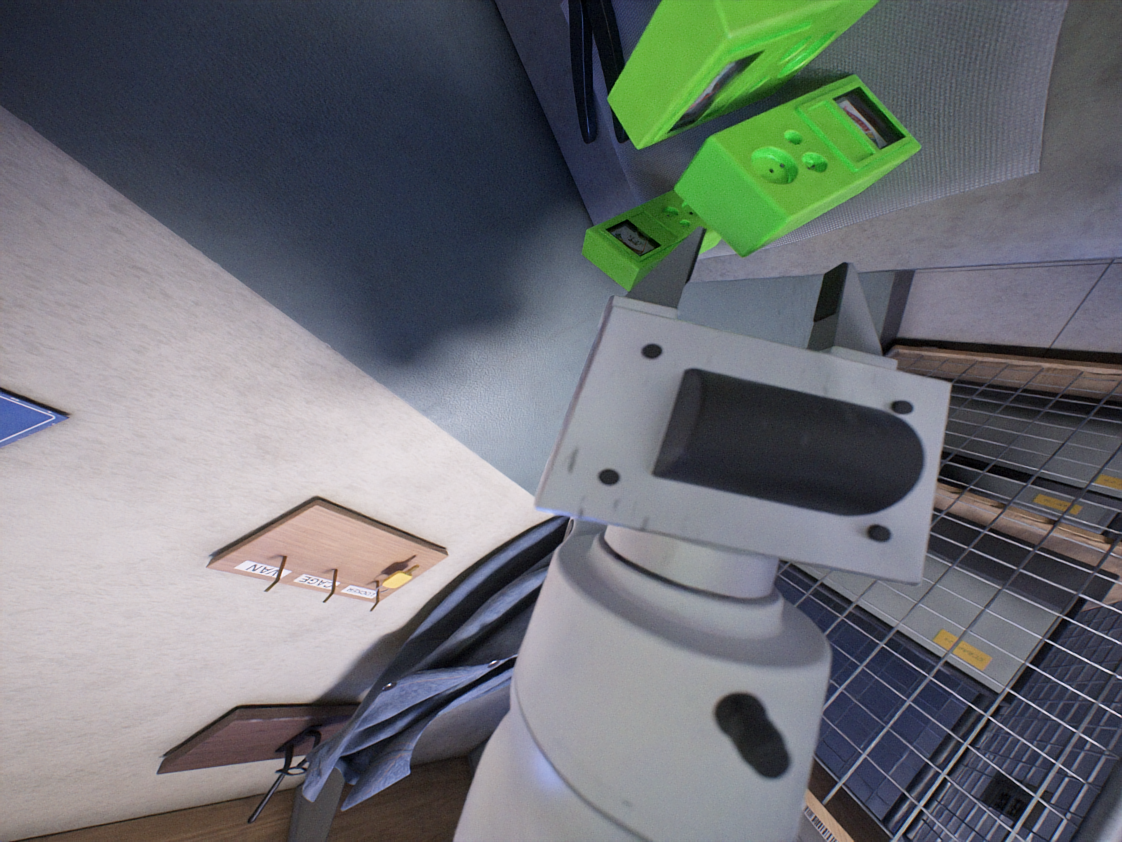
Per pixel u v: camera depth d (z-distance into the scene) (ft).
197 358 0.837
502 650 1.442
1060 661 2.543
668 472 0.267
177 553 1.020
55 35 0.562
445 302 1.061
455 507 1.480
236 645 1.266
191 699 1.279
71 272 0.682
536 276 1.168
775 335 2.117
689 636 0.249
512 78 0.883
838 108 0.445
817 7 0.353
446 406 1.231
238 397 0.914
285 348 0.915
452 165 0.907
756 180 0.408
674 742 0.218
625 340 0.313
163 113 0.648
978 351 2.819
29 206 0.624
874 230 0.598
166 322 0.781
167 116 0.652
